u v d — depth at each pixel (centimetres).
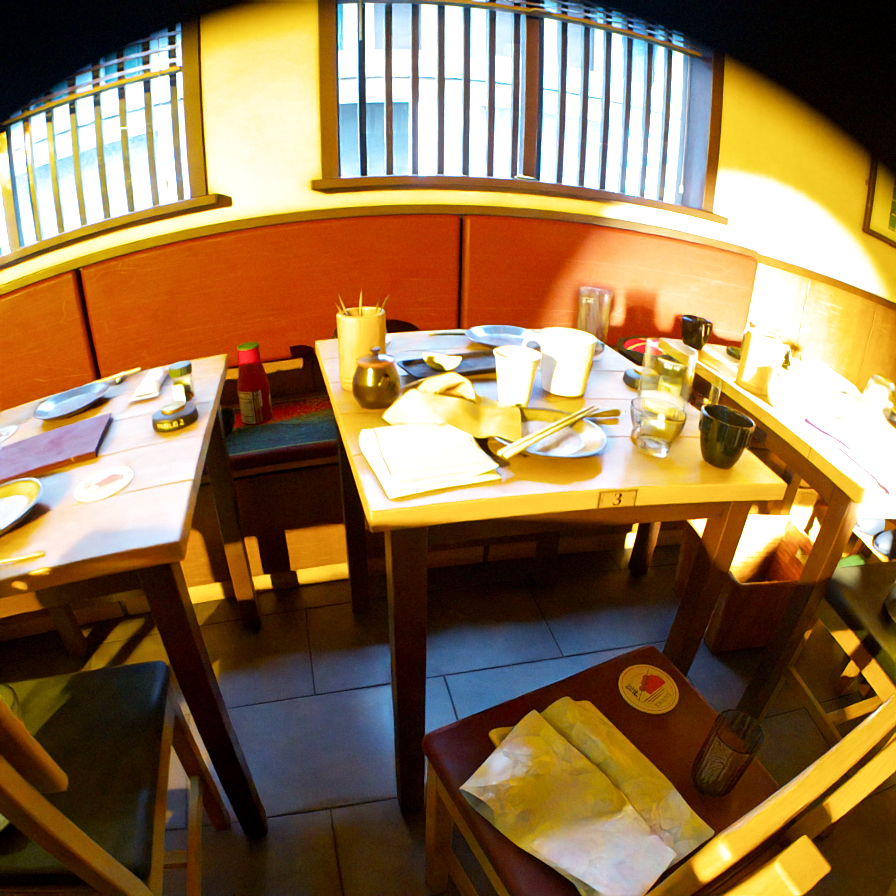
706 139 114.2
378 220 126.1
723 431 68.7
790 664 117.8
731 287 150.0
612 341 162.5
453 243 134.1
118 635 153.6
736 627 142.3
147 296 126.6
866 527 144.4
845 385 118.1
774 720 133.2
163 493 68.8
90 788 69.8
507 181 121.0
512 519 74.5
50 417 87.5
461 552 168.9
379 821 117.6
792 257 145.0
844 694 138.5
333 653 148.4
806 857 26.0
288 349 148.6
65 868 62.1
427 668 145.1
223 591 161.3
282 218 121.8
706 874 29.7
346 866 111.0
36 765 42.1
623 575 169.9
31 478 70.9
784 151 113.7
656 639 152.0
